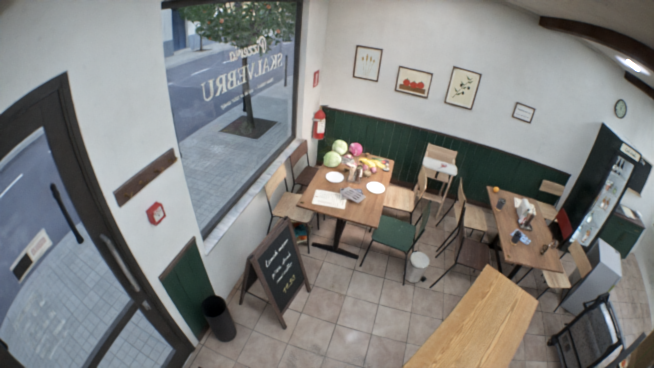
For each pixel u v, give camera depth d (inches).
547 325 89.98
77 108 29.96
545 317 93.49
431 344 51.69
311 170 137.91
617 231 108.64
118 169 41.77
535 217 103.82
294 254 91.46
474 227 113.54
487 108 123.75
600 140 100.26
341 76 139.44
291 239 88.93
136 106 42.12
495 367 46.01
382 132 150.09
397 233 107.75
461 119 131.87
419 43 117.72
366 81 137.03
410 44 119.39
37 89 21.09
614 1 18.32
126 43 34.85
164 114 49.83
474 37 106.94
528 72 105.61
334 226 133.81
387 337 90.28
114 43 32.46
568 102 103.83
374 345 87.65
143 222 50.93
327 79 142.63
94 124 34.20
